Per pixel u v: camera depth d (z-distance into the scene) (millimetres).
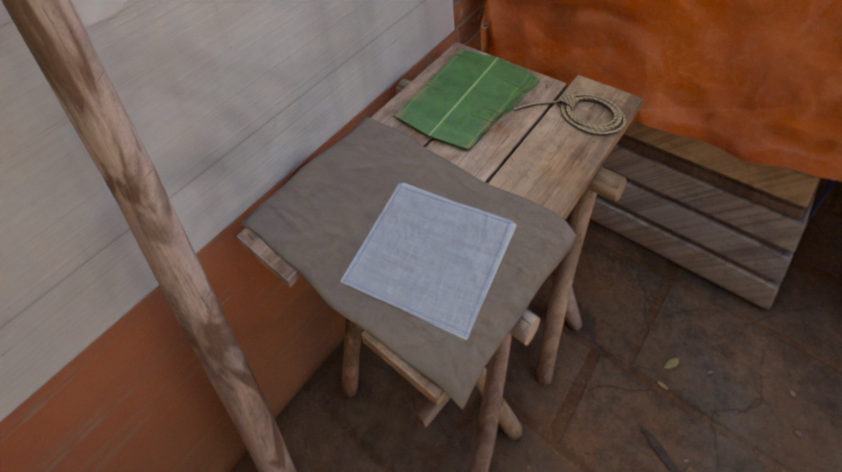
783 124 1130
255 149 1147
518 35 1523
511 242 982
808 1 1020
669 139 1449
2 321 852
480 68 1367
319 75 1228
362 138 1243
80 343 966
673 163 1491
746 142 1196
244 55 1058
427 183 1118
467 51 1430
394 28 1382
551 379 1440
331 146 1236
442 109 1270
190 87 988
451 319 885
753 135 1185
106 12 836
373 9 1302
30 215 839
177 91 970
